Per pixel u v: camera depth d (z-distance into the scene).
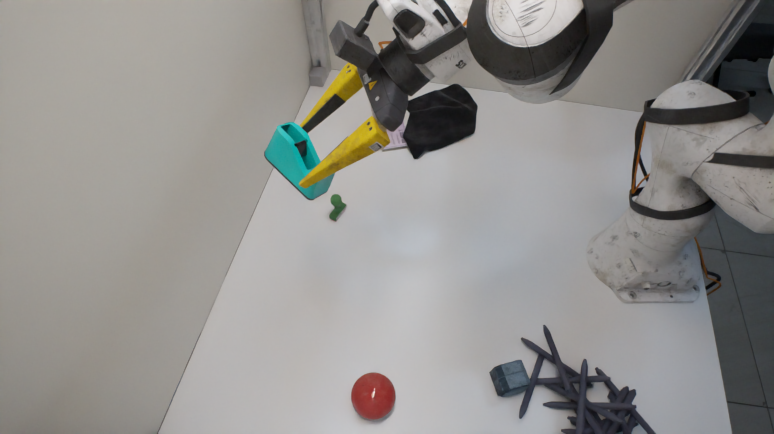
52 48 0.409
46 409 0.474
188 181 0.681
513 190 0.974
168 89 0.593
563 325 0.805
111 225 0.531
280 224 0.931
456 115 1.067
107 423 0.582
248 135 0.861
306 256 0.889
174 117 0.618
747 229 1.728
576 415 0.720
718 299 1.567
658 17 0.899
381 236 0.913
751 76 2.237
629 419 0.698
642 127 0.700
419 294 0.842
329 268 0.874
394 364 0.770
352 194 0.972
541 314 0.817
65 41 0.422
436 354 0.779
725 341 1.483
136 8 0.507
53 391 0.481
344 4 1.032
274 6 0.871
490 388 0.746
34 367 0.450
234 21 0.731
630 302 0.824
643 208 0.701
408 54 0.458
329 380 0.756
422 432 0.710
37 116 0.407
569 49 0.333
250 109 0.849
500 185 0.982
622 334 0.794
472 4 0.367
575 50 0.335
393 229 0.922
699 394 0.734
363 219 0.936
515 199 0.961
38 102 0.405
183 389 0.749
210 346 0.790
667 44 0.943
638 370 0.758
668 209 0.665
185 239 0.701
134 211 0.568
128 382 0.614
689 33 0.912
